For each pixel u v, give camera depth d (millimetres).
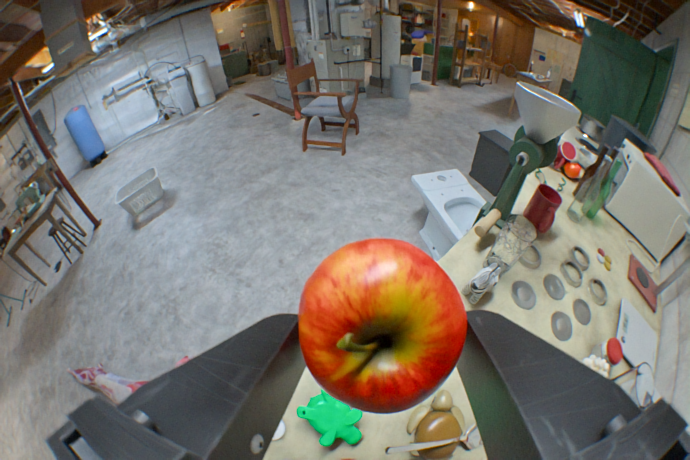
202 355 66
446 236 1350
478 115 3126
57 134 2665
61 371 898
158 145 3270
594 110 1317
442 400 271
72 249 1816
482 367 58
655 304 250
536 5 2095
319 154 2402
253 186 2129
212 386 52
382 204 1854
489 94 4082
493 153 1677
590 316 320
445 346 62
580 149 695
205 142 2965
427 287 65
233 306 1364
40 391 690
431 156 2289
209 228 1817
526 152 351
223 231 1782
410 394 60
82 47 756
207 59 4263
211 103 4439
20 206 1024
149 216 2010
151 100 4027
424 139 2536
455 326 64
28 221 1107
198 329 1262
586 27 820
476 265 449
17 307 1199
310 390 325
